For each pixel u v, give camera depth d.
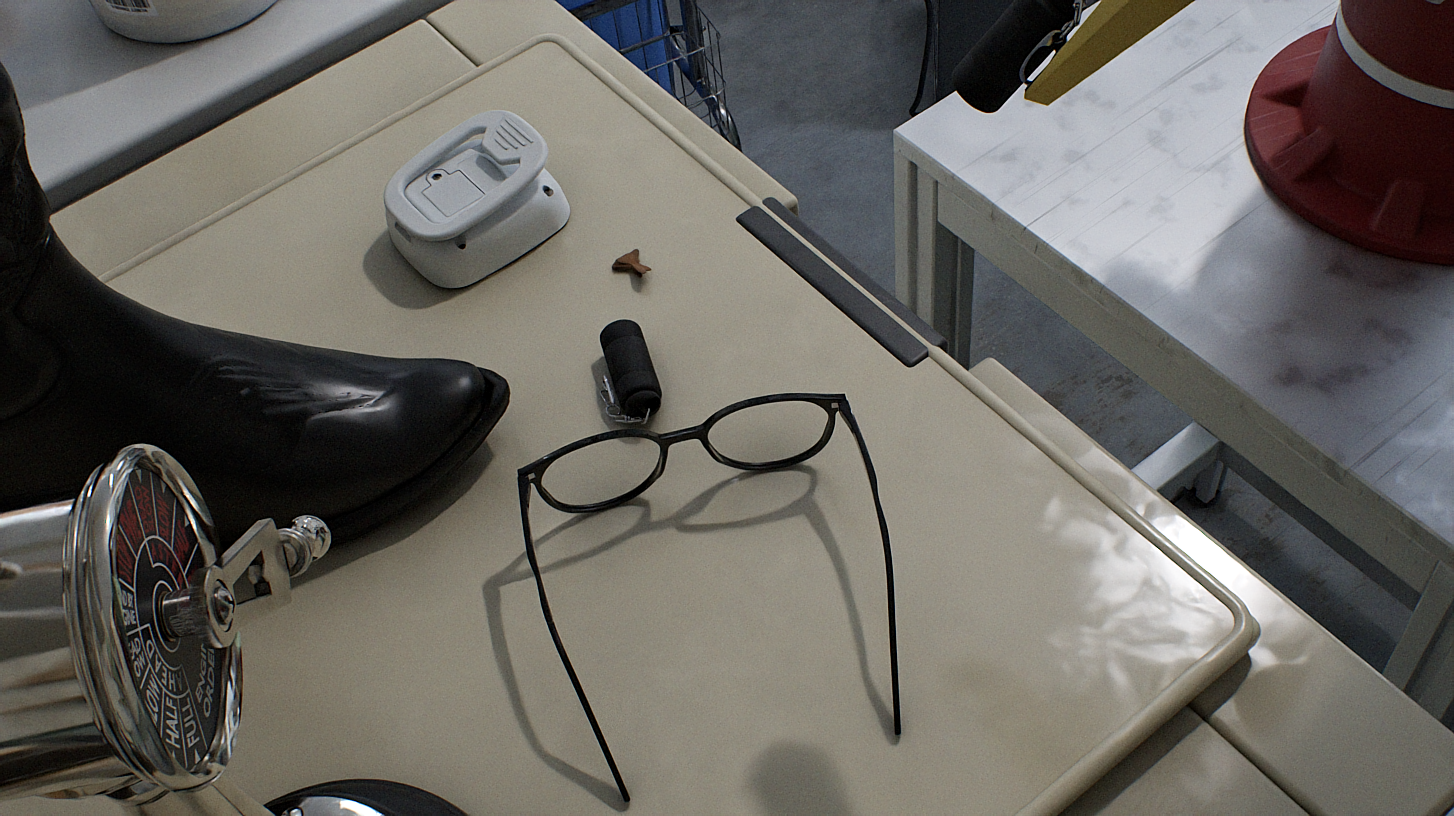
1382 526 0.802
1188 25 1.014
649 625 0.632
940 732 0.592
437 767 0.602
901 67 2.232
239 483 0.629
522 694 0.618
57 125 0.891
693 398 0.702
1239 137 0.948
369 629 0.643
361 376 0.660
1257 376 0.837
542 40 0.865
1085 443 0.692
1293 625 0.628
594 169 0.799
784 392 0.699
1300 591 1.663
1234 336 0.855
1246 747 0.599
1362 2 0.835
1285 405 0.824
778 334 0.720
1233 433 0.864
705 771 0.591
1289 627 0.628
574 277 0.754
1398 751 0.592
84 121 0.891
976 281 1.971
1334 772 0.589
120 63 0.920
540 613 0.640
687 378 0.709
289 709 0.624
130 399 0.598
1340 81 0.878
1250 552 1.697
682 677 0.616
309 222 0.794
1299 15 1.011
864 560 0.642
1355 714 0.603
